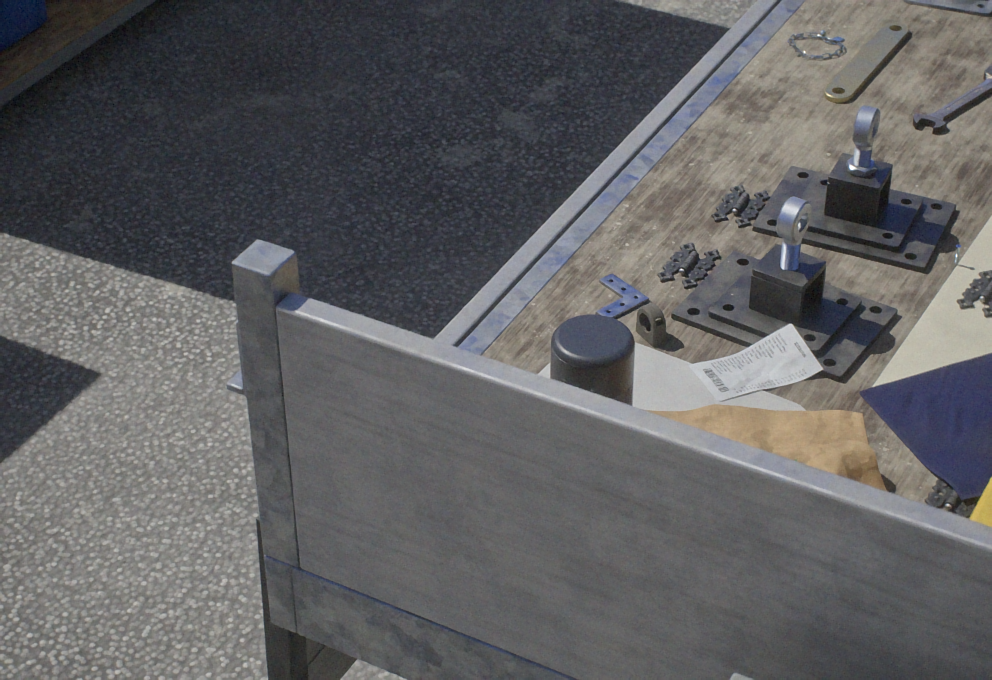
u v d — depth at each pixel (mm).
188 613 2572
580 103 3611
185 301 3126
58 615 2570
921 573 1407
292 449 1688
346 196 3367
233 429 2872
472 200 3354
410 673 1782
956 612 1411
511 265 2179
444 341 2069
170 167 3445
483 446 1565
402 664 1781
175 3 3938
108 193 3380
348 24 3861
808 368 1999
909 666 1464
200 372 2980
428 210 3330
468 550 1645
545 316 2084
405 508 1656
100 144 3509
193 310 3107
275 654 1956
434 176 3415
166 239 3266
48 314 3101
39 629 2550
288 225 3297
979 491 1846
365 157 3467
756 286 2044
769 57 2528
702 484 1467
